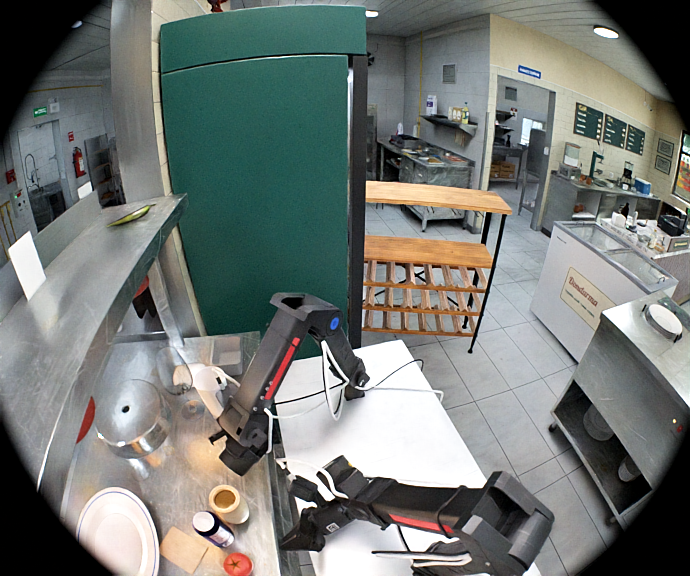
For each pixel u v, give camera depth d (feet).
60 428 0.701
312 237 3.666
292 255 3.727
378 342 7.935
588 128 11.706
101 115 13.898
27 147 12.891
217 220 3.315
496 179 20.011
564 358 7.097
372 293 7.488
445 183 12.719
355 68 2.791
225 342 3.374
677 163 11.465
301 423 2.631
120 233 2.003
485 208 5.618
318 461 2.316
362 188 3.490
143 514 1.690
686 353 2.897
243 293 3.839
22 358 0.888
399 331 7.411
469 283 6.644
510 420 5.756
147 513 1.705
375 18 11.818
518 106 19.482
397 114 18.634
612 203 11.998
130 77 2.095
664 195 13.090
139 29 1.863
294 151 3.129
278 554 1.711
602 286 5.886
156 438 2.297
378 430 2.574
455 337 8.029
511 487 0.869
